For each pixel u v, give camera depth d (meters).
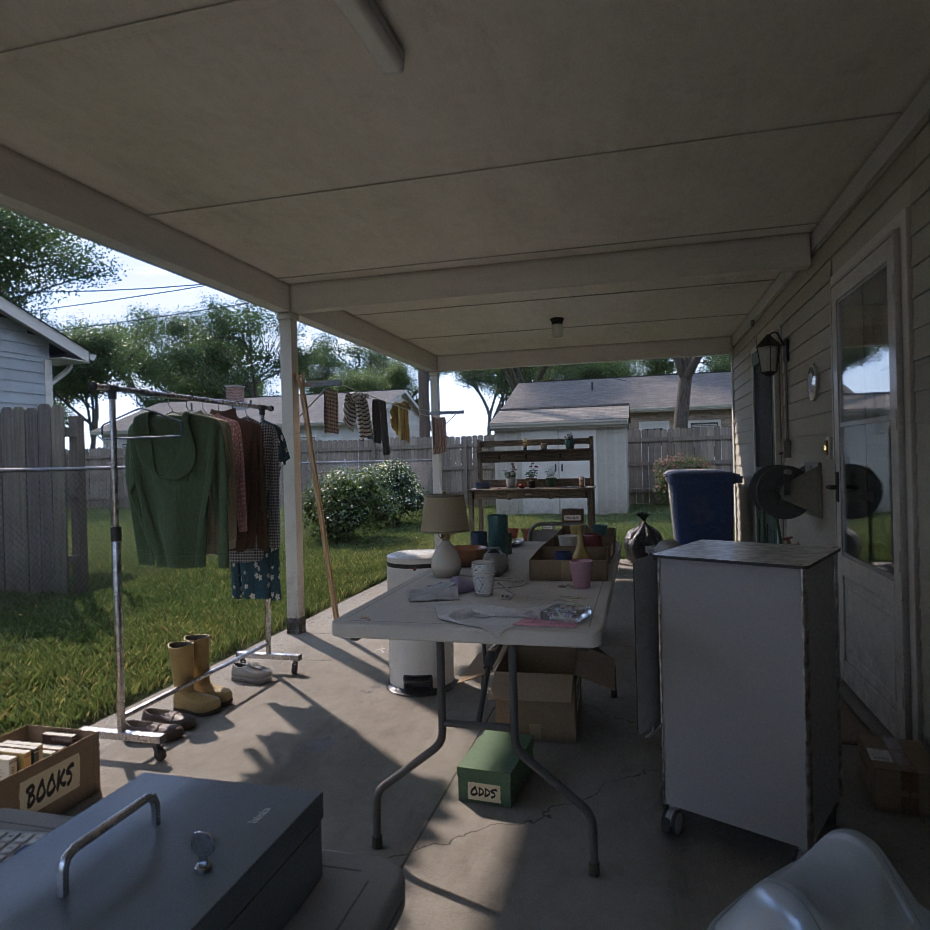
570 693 2.655
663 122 2.513
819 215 3.553
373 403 6.051
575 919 1.710
